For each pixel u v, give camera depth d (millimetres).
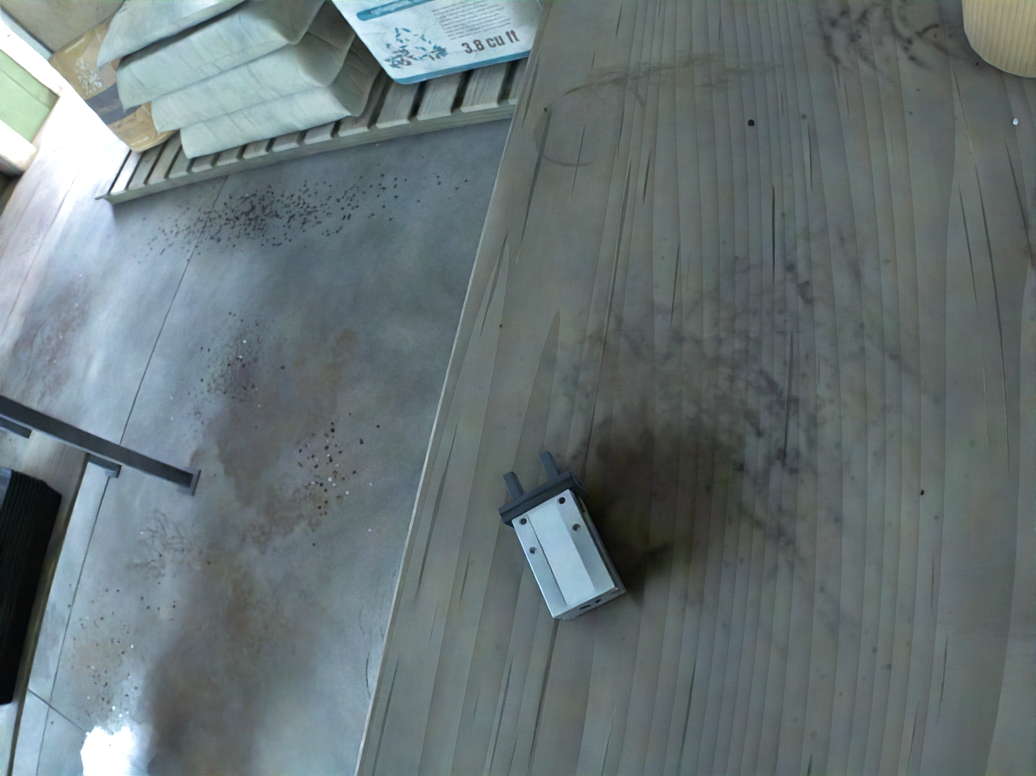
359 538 1338
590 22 401
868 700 204
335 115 1779
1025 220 243
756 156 311
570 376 304
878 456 236
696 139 330
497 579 279
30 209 2942
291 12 1499
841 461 241
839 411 249
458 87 1667
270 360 1656
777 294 279
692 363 283
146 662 1439
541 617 265
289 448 1511
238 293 1826
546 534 259
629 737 232
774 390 264
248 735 1251
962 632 199
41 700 1546
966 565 207
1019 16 231
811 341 265
